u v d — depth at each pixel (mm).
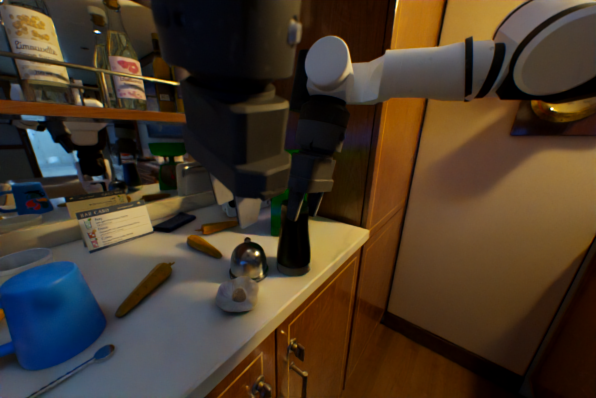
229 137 143
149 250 548
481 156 932
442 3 872
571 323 824
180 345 303
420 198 1120
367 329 1079
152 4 112
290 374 495
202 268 477
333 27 626
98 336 313
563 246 841
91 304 308
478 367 1128
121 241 581
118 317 344
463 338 1145
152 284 399
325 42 306
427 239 1144
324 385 716
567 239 830
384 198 809
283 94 793
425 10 714
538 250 888
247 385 371
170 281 434
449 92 300
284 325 427
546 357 923
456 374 1139
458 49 279
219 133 151
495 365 1078
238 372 344
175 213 791
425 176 1083
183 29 109
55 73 446
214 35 108
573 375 743
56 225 558
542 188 841
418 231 1163
